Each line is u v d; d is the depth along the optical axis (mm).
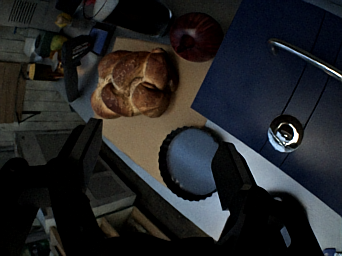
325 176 130
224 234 81
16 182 54
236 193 91
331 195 125
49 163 67
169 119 344
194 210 317
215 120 197
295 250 61
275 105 159
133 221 1533
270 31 156
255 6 161
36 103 1632
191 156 316
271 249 76
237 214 86
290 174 151
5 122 1393
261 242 54
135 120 396
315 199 199
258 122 170
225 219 282
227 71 187
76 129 97
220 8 274
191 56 258
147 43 373
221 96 192
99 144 110
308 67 137
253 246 52
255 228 59
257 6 160
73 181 64
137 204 1697
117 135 434
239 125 182
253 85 171
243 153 266
